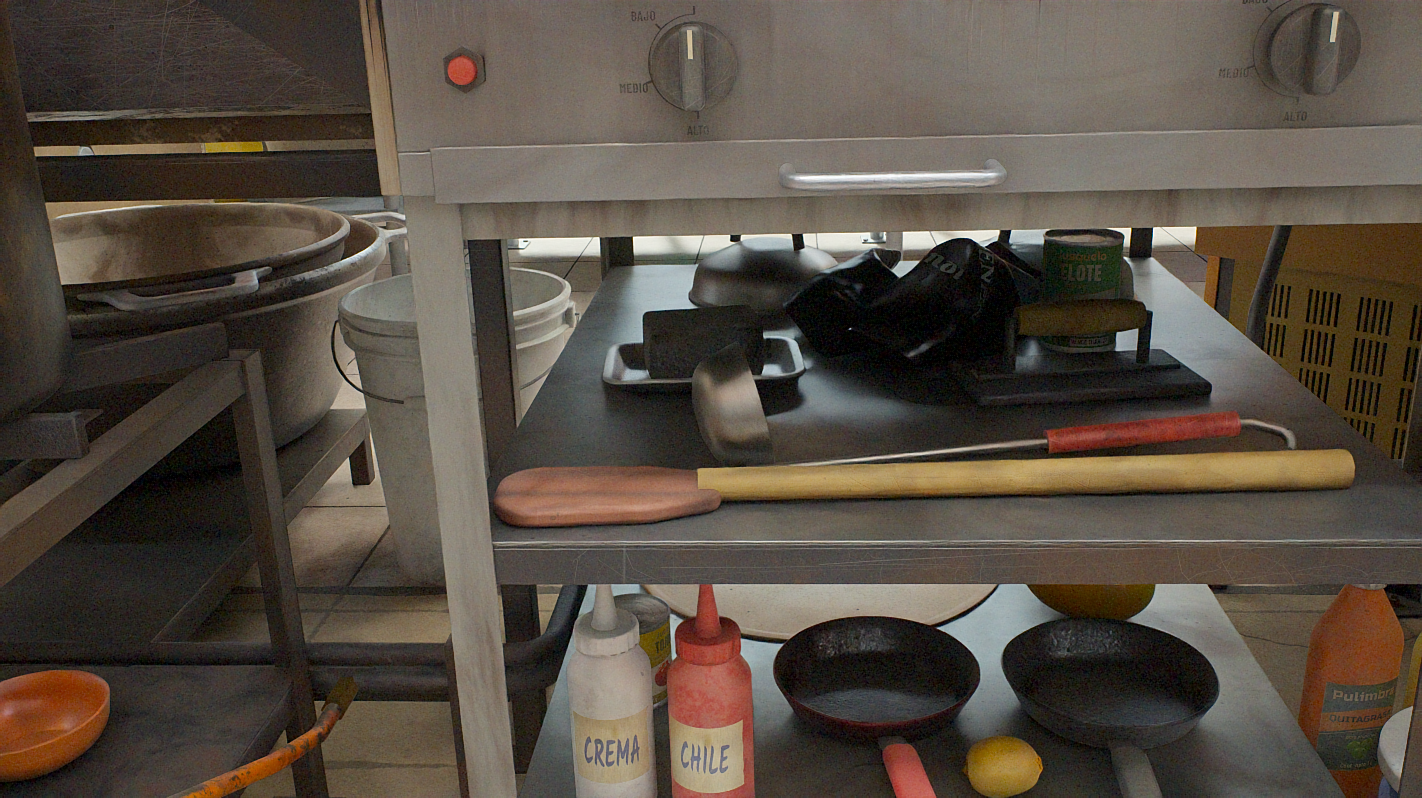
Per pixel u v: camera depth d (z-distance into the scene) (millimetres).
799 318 1163
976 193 713
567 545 801
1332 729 1166
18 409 842
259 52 1059
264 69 1063
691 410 1026
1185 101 679
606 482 853
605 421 1007
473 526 796
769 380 1059
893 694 1108
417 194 720
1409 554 770
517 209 731
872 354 1153
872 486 836
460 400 768
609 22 683
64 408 1619
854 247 3570
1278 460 833
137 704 1150
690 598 1286
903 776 922
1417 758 813
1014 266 1198
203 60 1063
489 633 821
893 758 953
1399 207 703
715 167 701
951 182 656
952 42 676
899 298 1153
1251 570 780
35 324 861
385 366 1592
